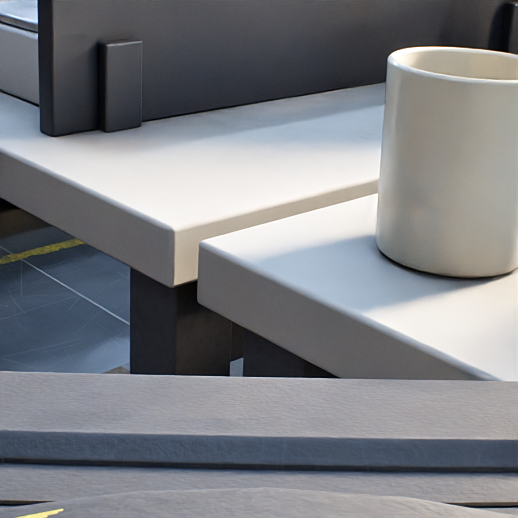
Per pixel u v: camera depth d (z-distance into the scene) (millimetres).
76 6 653
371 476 93
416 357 423
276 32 779
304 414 103
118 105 688
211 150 664
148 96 716
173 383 113
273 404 106
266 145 682
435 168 466
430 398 109
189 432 96
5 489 87
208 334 599
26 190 633
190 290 578
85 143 665
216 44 743
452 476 93
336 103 803
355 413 103
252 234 527
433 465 94
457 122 454
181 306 577
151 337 598
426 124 461
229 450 95
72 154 641
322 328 461
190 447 95
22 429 96
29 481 89
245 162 643
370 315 443
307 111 774
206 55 740
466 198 467
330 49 825
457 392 112
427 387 114
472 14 939
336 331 455
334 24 819
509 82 447
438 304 458
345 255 507
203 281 519
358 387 113
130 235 558
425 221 477
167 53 715
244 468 94
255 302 492
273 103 792
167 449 94
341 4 818
